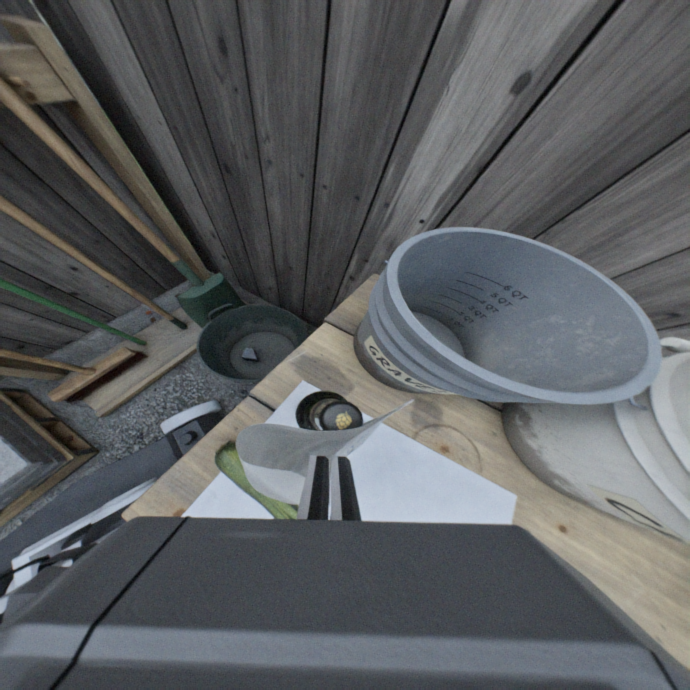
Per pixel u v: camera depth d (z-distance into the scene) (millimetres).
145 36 409
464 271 344
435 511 294
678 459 188
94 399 965
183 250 1029
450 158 331
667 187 253
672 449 188
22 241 704
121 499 406
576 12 200
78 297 944
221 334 1040
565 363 251
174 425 796
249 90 396
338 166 427
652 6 182
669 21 184
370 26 266
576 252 347
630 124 232
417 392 349
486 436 354
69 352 1085
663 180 251
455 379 197
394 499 297
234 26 331
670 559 291
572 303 273
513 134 294
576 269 262
